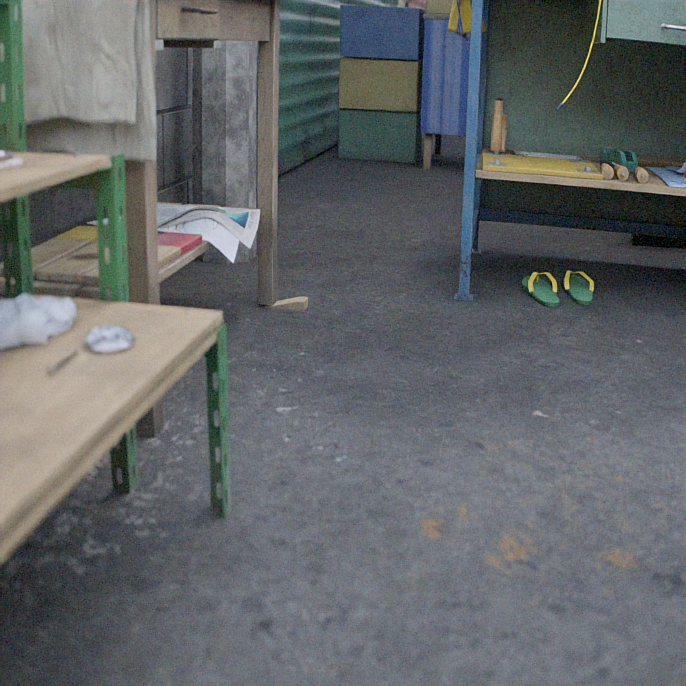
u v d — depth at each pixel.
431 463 1.434
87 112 1.222
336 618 1.028
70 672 0.892
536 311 2.294
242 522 1.222
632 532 1.250
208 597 1.048
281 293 2.327
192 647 0.955
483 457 1.464
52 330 1.050
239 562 1.126
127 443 1.253
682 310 2.384
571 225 2.853
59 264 1.498
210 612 1.020
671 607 1.074
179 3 1.446
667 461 1.478
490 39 2.767
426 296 2.372
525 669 0.956
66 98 1.240
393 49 4.773
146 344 1.039
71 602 1.009
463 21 2.385
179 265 1.638
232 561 1.127
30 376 0.919
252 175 2.610
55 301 1.063
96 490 1.273
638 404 1.718
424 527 1.241
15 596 1.006
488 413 1.642
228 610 1.027
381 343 1.987
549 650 0.989
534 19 2.735
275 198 2.145
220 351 1.172
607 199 2.846
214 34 1.638
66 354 0.990
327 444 1.479
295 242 2.909
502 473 1.412
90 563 1.092
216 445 1.233
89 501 1.240
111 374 0.941
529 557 1.178
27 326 0.993
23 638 0.934
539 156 2.659
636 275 2.736
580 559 1.177
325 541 1.190
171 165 2.574
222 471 1.209
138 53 1.241
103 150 1.285
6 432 0.785
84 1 1.192
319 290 2.373
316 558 1.149
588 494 1.356
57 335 1.050
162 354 1.009
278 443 1.471
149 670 0.910
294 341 1.968
